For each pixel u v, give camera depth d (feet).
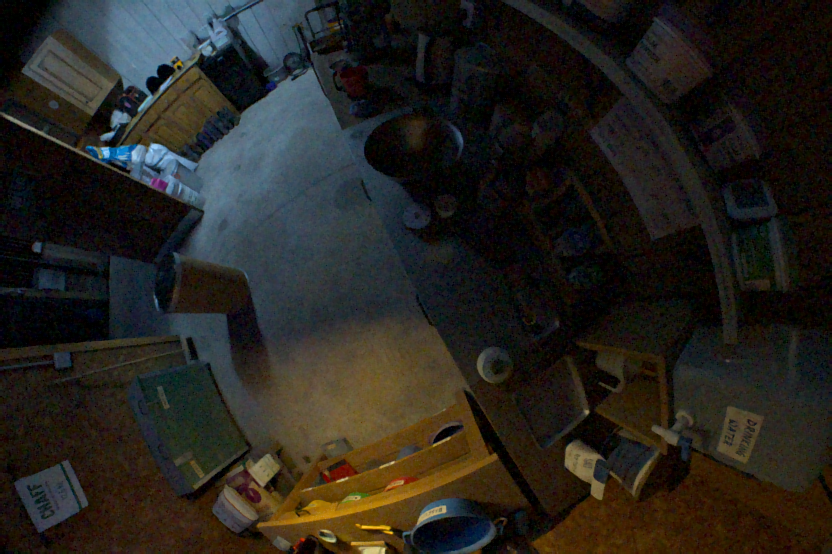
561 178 1.382
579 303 1.759
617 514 1.404
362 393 4.120
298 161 3.722
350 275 4.080
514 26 0.700
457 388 4.437
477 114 1.502
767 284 0.243
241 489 2.173
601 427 1.848
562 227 1.572
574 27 0.278
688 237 0.844
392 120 1.170
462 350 1.596
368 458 3.617
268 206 3.628
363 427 4.108
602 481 1.180
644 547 0.825
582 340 1.596
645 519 1.107
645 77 0.278
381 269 4.186
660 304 1.220
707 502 0.713
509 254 1.651
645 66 0.242
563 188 1.338
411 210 1.449
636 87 0.313
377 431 4.159
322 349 3.979
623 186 1.151
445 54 1.069
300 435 3.819
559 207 1.613
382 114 1.458
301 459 3.788
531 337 1.664
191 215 2.677
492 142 1.634
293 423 3.797
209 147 2.761
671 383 0.795
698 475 1.028
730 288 0.382
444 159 1.482
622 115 0.752
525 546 1.574
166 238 2.236
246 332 3.587
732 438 0.380
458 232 1.588
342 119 1.392
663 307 1.155
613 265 1.644
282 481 3.256
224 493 1.723
